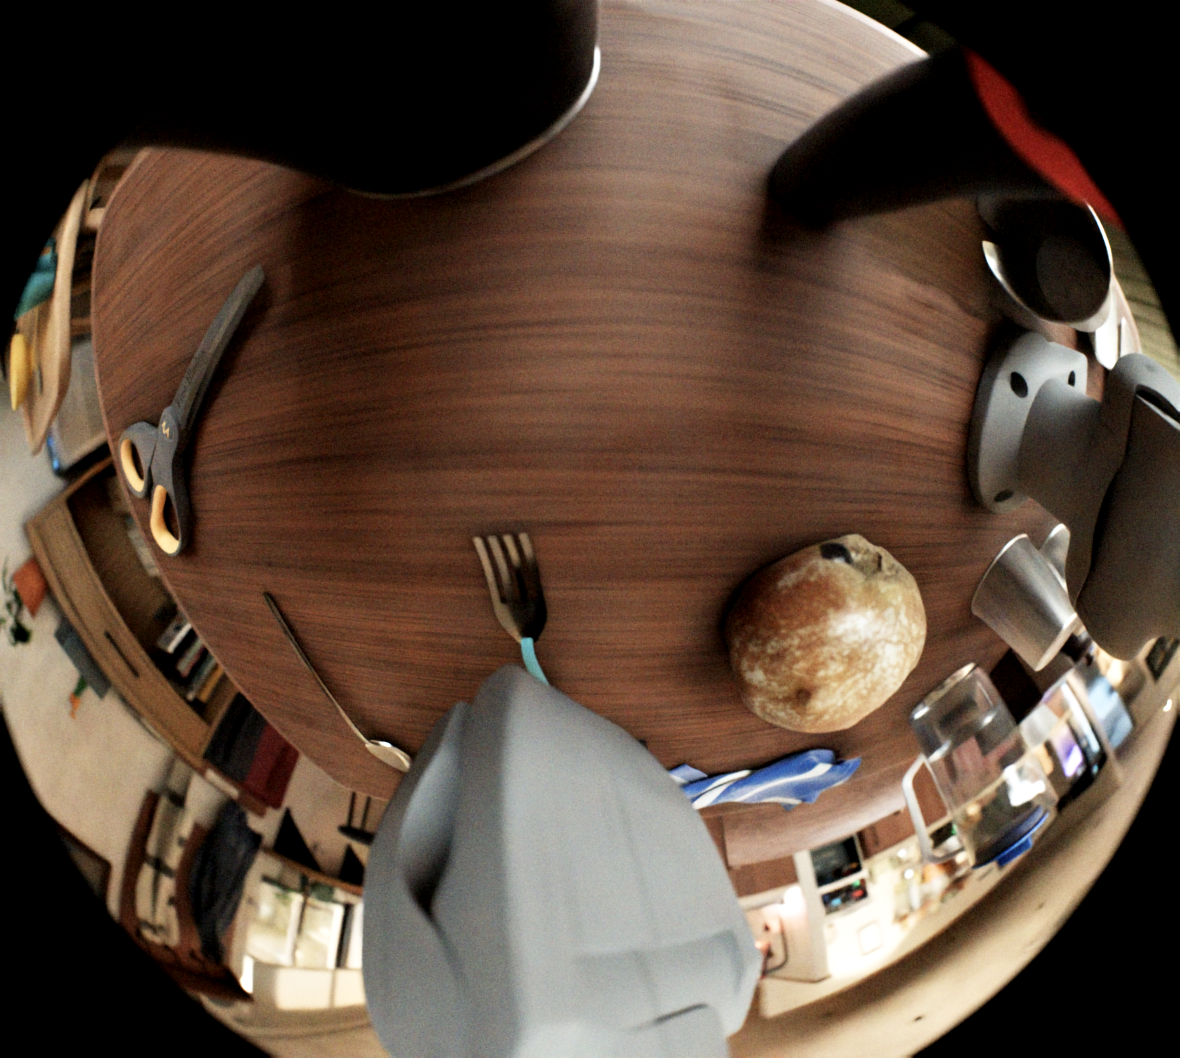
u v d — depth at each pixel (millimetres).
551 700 101
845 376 108
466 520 139
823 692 113
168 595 692
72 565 229
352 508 136
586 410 118
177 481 114
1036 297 60
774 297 96
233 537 143
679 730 227
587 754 85
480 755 72
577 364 110
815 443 122
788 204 70
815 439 121
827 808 455
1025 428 86
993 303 78
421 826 71
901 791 422
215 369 92
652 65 51
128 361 79
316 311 93
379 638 178
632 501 135
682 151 71
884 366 104
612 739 106
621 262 92
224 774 725
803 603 121
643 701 205
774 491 133
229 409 108
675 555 148
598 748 92
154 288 65
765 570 144
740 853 412
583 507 137
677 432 121
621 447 124
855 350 102
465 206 81
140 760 392
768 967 864
